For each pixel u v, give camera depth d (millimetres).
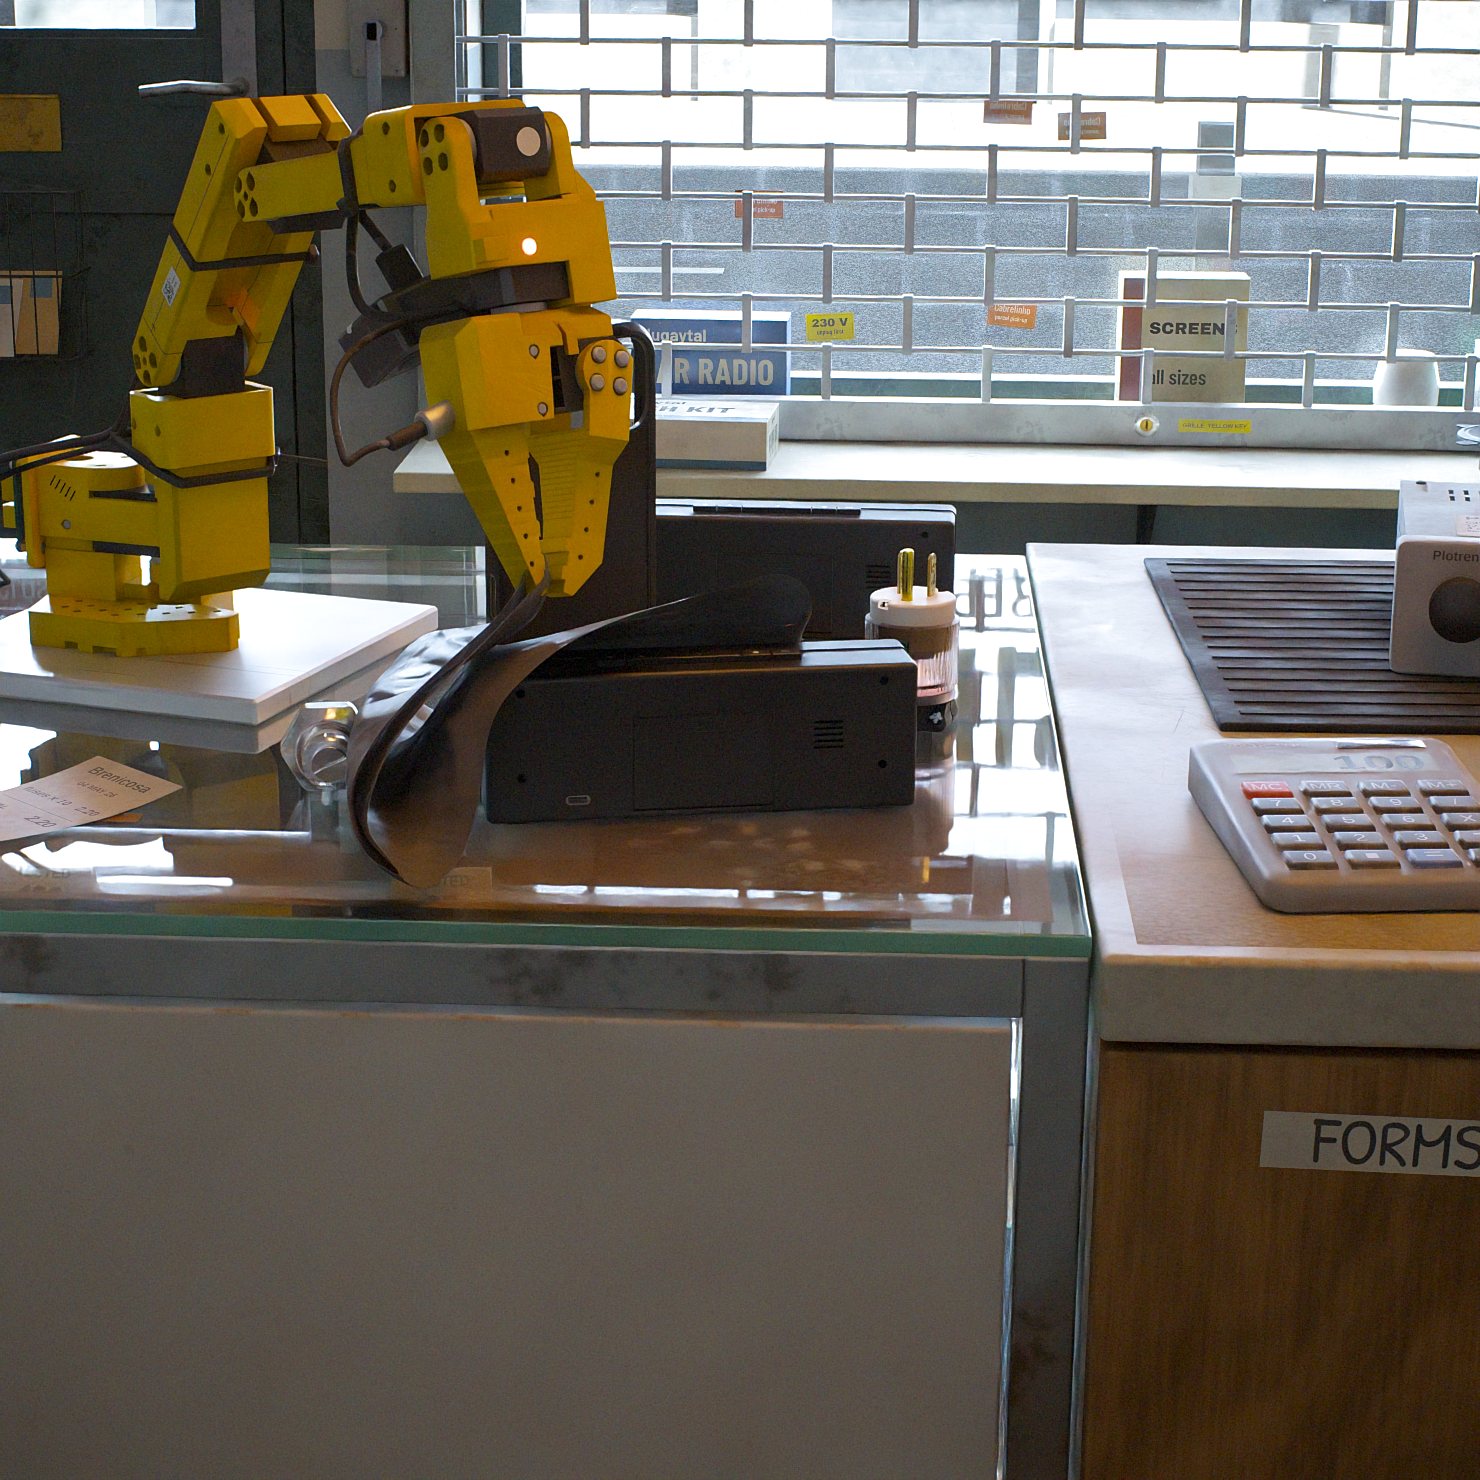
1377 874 1025
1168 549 1553
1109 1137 1002
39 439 3986
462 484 1082
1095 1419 1032
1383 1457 1031
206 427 1264
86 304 3888
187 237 1211
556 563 1094
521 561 1080
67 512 1315
